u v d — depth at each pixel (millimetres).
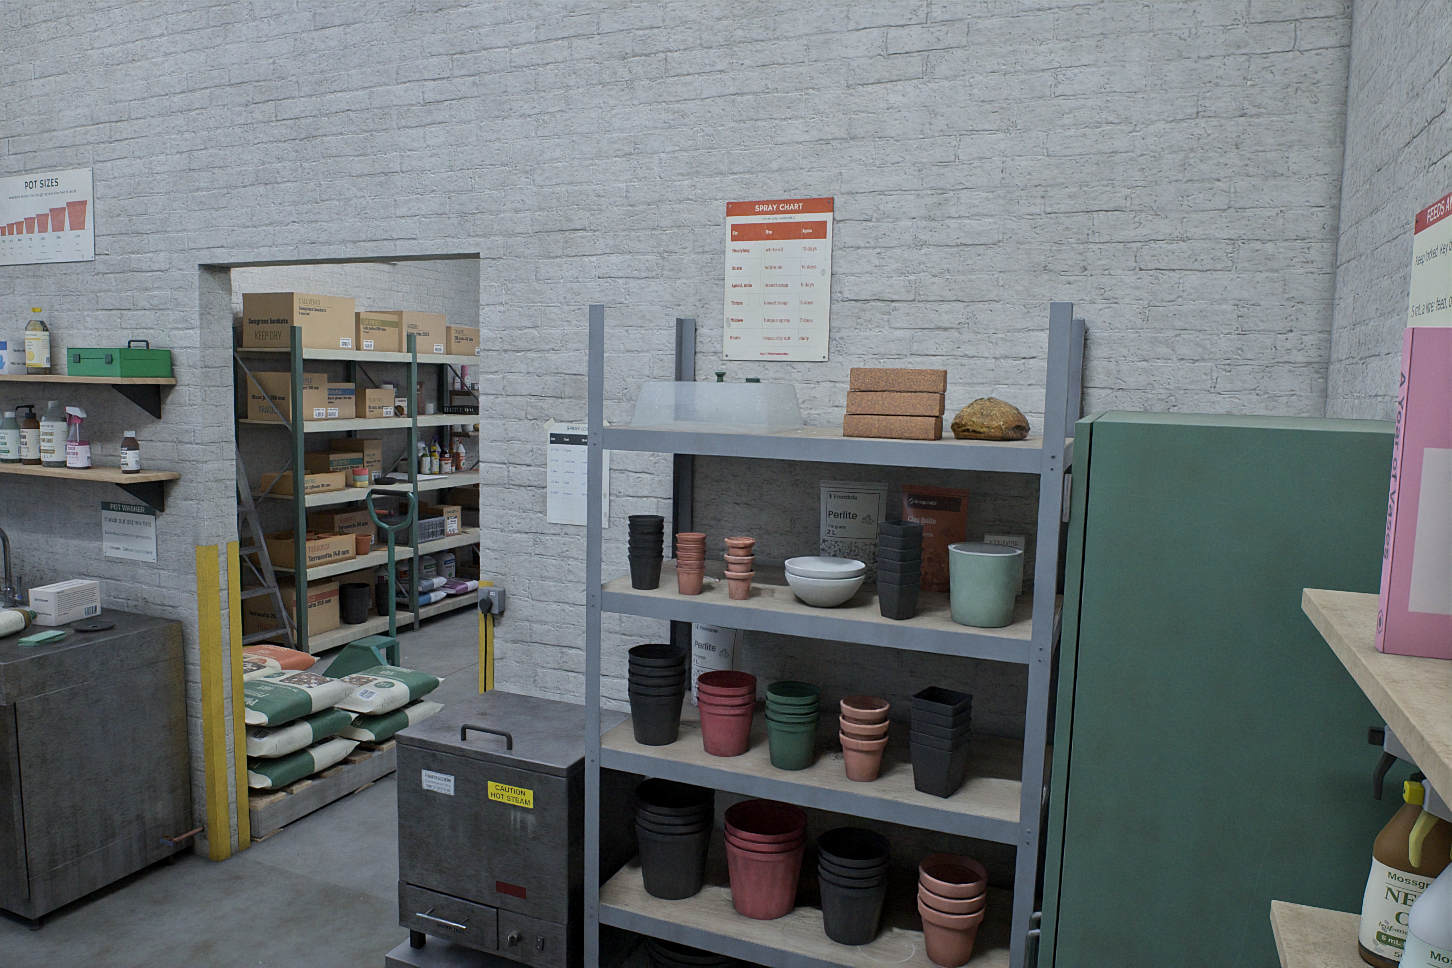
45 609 3426
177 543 3584
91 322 3663
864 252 2529
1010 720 2492
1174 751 1142
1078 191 2321
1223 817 1127
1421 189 1477
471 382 8502
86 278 3653
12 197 3777
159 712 3500
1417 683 673
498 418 2997
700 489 2763
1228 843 1128
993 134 2383
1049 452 1912
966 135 2407
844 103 2514
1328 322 2148
